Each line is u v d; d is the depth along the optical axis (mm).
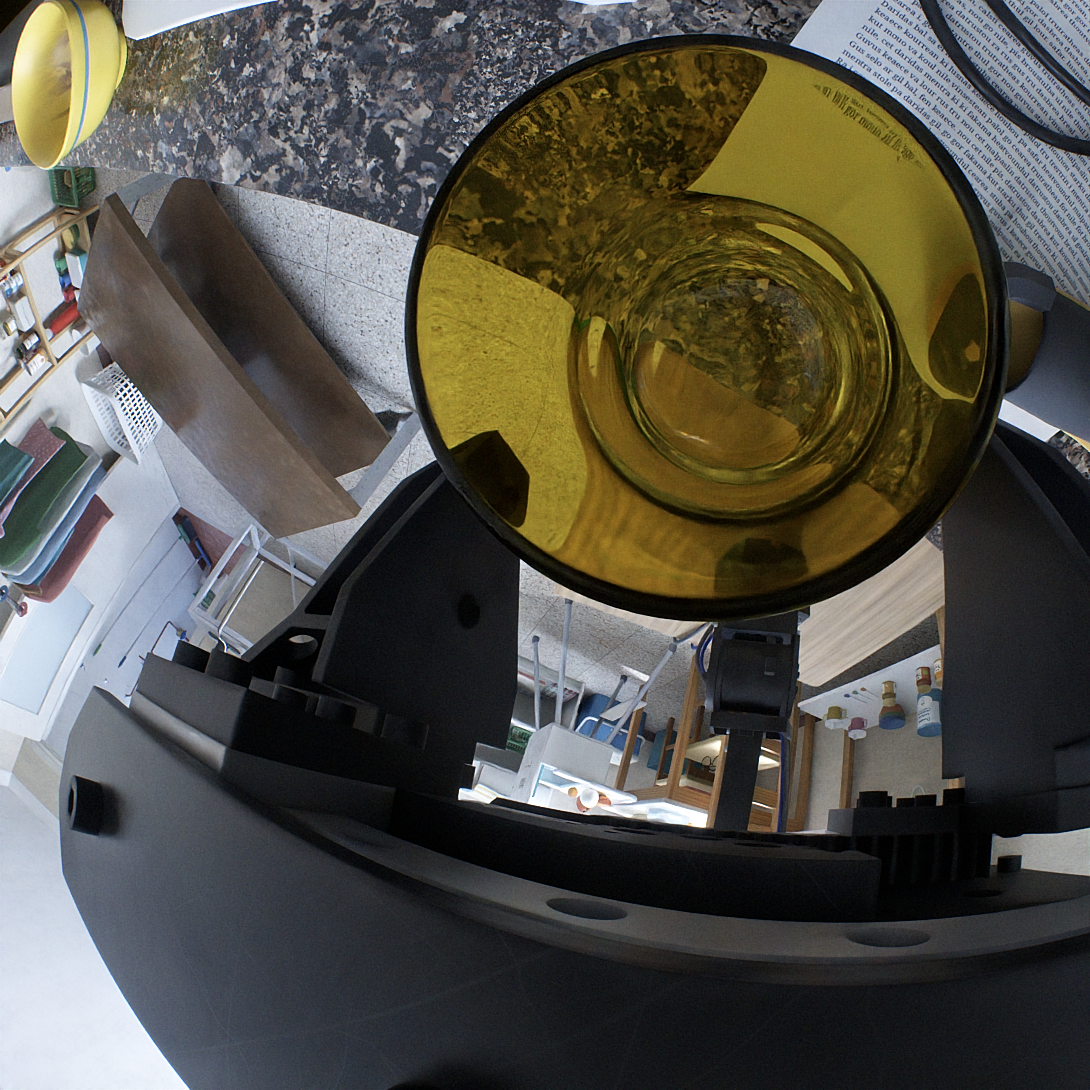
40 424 1087
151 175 540
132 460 1799
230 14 66
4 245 494
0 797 1044
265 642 69
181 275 939
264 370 1243
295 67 104
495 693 82
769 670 413
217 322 1094
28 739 1449
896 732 1891
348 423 1374
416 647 63
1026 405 139
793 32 81
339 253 1030
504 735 84
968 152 92
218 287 979
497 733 82
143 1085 400
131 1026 606
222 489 2293
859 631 596
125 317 768
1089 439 134
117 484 1861
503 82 119
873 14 64
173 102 101
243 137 132
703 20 86
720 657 439
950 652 61
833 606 570
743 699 429
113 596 2167
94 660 2181
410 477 74
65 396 1297
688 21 88
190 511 2701
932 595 498
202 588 1806
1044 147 72
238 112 119
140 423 1684
